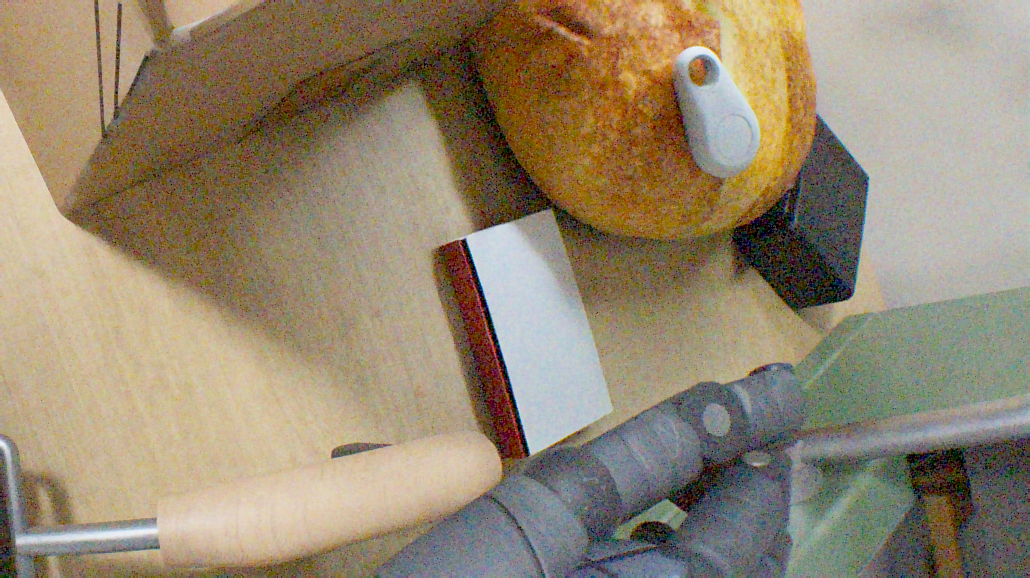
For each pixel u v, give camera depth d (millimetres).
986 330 217
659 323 303
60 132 222
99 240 266
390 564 128
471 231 293
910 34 303
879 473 195
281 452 261
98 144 195
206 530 188
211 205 276
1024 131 254
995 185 277
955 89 286
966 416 157
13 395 250
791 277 307
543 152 273
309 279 276
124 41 152
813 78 256
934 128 304
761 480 123
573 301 281
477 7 237
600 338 295
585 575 112
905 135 322
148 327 262
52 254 262
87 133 199
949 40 282
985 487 184
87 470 249
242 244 275
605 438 128
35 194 266
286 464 261
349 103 295
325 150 289
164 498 201
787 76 246
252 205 278
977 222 291
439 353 280
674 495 172
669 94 237
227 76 180
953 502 192
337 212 284
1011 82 255
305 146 287
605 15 244
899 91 319
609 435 129
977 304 239
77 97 194
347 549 258
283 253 277
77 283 262
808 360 301
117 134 186
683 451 121
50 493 245
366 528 188
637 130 243
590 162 257
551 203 304
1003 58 256
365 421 269
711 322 310
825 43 356
